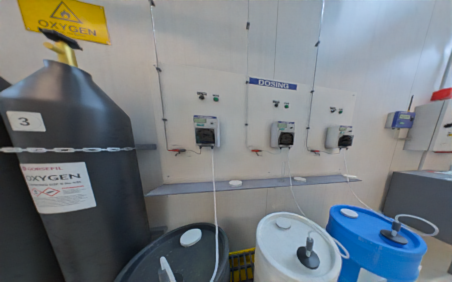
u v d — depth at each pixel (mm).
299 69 641
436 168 1133
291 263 354
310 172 784
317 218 903
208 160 617
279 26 576
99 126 340
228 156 637
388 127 847
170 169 584
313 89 670
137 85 499
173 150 517
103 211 365
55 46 309
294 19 585
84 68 452
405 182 882
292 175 757
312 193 841
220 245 414
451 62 851
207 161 617
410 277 395
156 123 532
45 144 284
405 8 712
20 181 333
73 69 329
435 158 1096
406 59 791
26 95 262
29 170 287
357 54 701
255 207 755
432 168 1118
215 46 533
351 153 848
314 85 679
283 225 500
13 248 333
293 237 453
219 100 571
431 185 768
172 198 626
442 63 873
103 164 354
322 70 672
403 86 832
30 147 278
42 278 376
